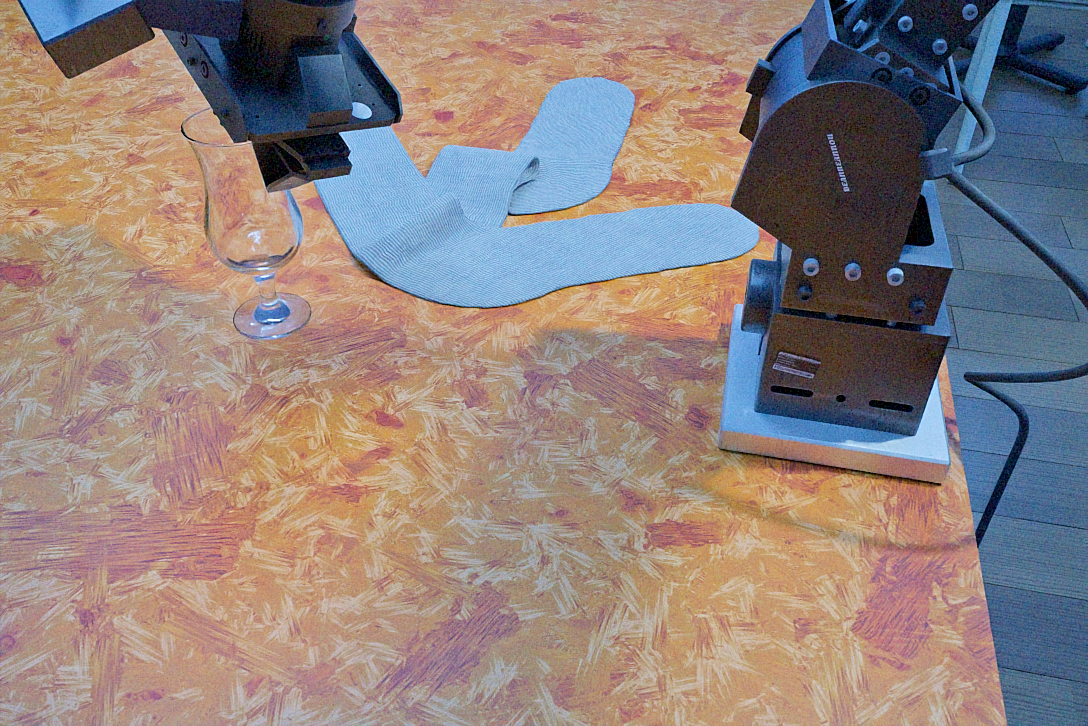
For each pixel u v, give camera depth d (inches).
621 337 23.45
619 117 32.72
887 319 18.27
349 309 24.23
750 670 16.33
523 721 15.56
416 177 29.24
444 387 21.94
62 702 15.75
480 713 15.66
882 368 19.01
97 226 27.17
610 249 26.32
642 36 38.89
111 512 18.92
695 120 32.91
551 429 20.89
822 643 16.76
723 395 21.66
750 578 17.83
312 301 24.48
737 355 21.89
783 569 18.00
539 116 32.76
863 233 17.27
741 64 36.74
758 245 26.76
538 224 27.21
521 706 15.76
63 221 27.35
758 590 17.62
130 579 17.67
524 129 32.24
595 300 24.64
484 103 33.79
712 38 38.79
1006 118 105.31
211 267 25.63
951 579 17.87
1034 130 103.07
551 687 16.04
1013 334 75.08
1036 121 104.79
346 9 18.25
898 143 16.13
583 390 21.91
